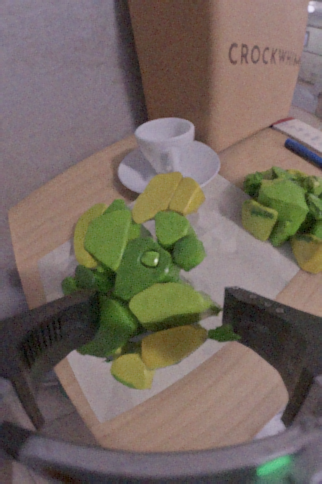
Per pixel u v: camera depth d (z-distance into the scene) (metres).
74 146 0.269
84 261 0.127
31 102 0.181
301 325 0.055
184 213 0.105
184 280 0.149
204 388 0.104
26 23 0.103
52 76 0.174
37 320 0.064
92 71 0.202
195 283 0.147
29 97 0.175
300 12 0.118
